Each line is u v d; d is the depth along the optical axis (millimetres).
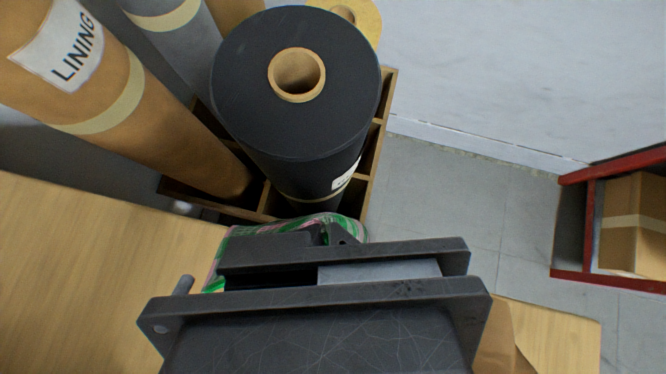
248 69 191
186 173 483
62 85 233
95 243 249
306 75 217
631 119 793
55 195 255
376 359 72
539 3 543
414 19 647
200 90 515
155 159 400
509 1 553
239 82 189
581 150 1012
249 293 88
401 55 770
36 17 198
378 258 96
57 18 210
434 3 596
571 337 254
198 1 376
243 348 77
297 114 186
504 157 1188
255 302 85
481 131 1053
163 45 398
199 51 424
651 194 943
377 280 91
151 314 84
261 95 188
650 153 876
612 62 630
